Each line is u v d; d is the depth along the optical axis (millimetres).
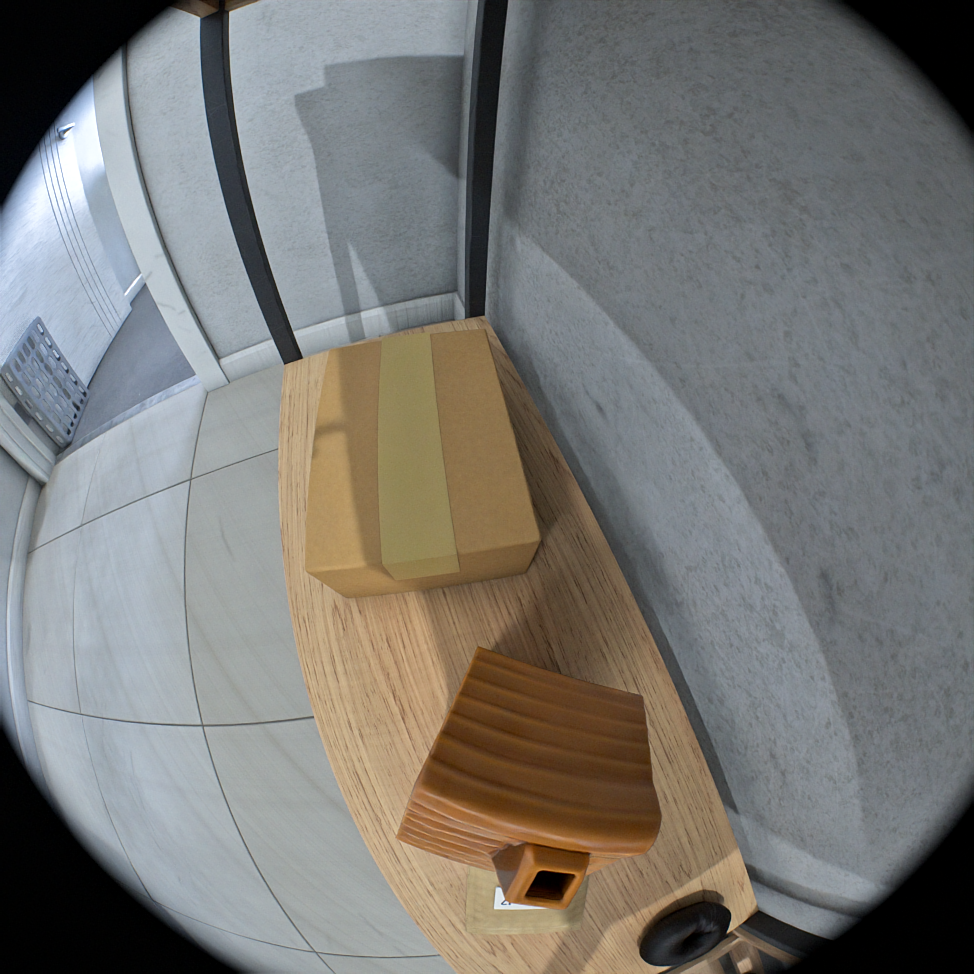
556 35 147
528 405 400
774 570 172
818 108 51
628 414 291
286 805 259
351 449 251
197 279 428
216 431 566
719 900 106
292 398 382
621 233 220
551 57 171
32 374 299
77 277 437
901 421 83
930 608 68
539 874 64
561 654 264
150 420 565
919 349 66
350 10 155
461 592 286
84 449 490
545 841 63
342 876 207
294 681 367
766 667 181
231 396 616
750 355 159
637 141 161
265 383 640
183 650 344
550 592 292
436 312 748
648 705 241
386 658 249
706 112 105
